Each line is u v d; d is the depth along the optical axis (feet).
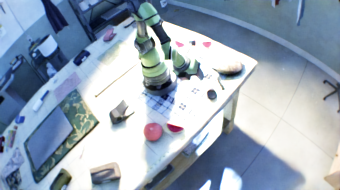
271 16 6.360
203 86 2.986
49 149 2.820
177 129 2.560
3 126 7.520
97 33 9.344
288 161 4.169
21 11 5.739
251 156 4.671
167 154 2.448
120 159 2.551
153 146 2.570
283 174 3.999
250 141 4.952
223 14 8.631
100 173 2.333
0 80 6.075
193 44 2.158
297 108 5.039
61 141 2.862
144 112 2.959
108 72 3.786
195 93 2.942
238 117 5.527
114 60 3.970
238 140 5.084
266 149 4.643
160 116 2.845
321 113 4.568
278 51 6.718
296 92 5.389
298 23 4.312
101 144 2.775
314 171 3.595
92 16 9.015
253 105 5.623
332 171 2.874
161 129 2.574
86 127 2.983
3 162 2.996
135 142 2.671
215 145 5.192
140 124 2.841
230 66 2.865
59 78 4.225
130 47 4.132
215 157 4.971
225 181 4.459
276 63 6.375
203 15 9.473
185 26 9.124
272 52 6.763
